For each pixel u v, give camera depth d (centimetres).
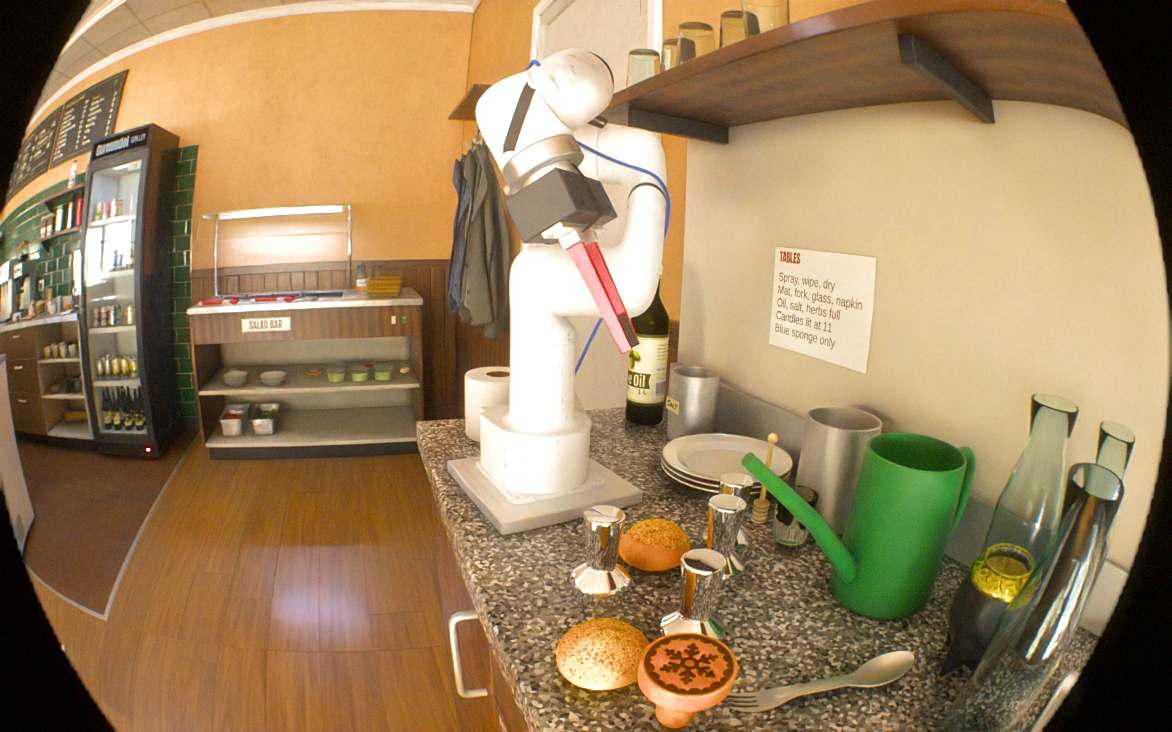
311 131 308.4
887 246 61.9
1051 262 37.7
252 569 176.7
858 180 65.4
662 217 67.2
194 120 270.4
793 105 69.7
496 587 49.8
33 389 190.5
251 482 250.3
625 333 53.1
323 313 276.8
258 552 189.6
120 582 131.4
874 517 42.7
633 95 77.8
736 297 93.5
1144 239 20.1
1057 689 16.0
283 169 306.4
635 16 128.1
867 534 43.3
